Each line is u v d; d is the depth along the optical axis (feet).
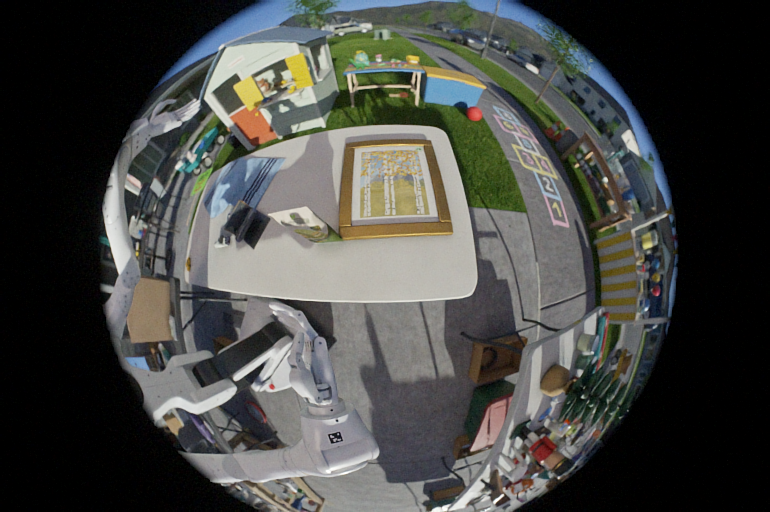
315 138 1.586
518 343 3.131
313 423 0.389
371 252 1.304
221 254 1.318
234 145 4.639
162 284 1.025
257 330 1.978
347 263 1.289
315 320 3.489
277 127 4.138
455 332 3.410
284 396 3.001
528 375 1.034
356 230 1.278
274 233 1.348
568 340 1.067
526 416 0.882
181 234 4.090
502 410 2.013
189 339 3.095
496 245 3.798
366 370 3.255
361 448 0.381
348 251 1.307
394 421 2.912
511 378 3.043
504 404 2.056
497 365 3.153
